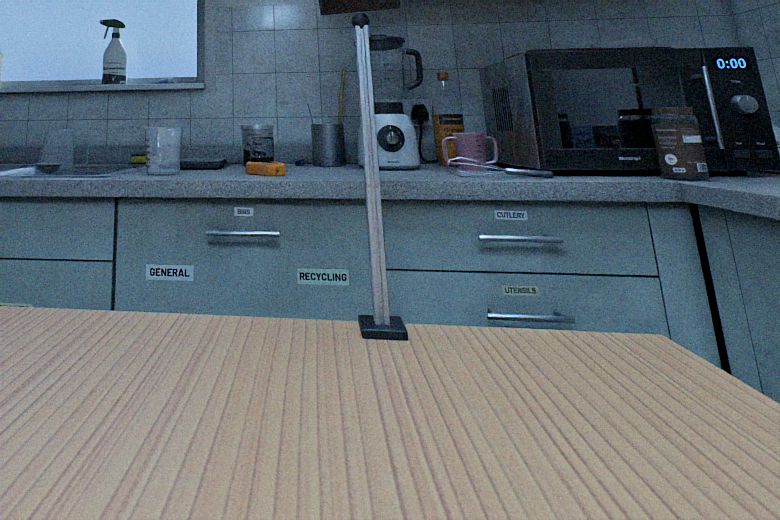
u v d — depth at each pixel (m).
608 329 1.071
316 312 1.154
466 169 1.392
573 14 1.768
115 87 1.913
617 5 1.755
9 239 1.285
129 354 0.683
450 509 0.400
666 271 1.079
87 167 1.725
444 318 1.116
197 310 1.189
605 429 0.503
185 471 0.448
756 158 1.188
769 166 1.181
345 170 1.470
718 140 1.170
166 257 1.224
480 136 1.398
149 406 0.554
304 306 1.160
